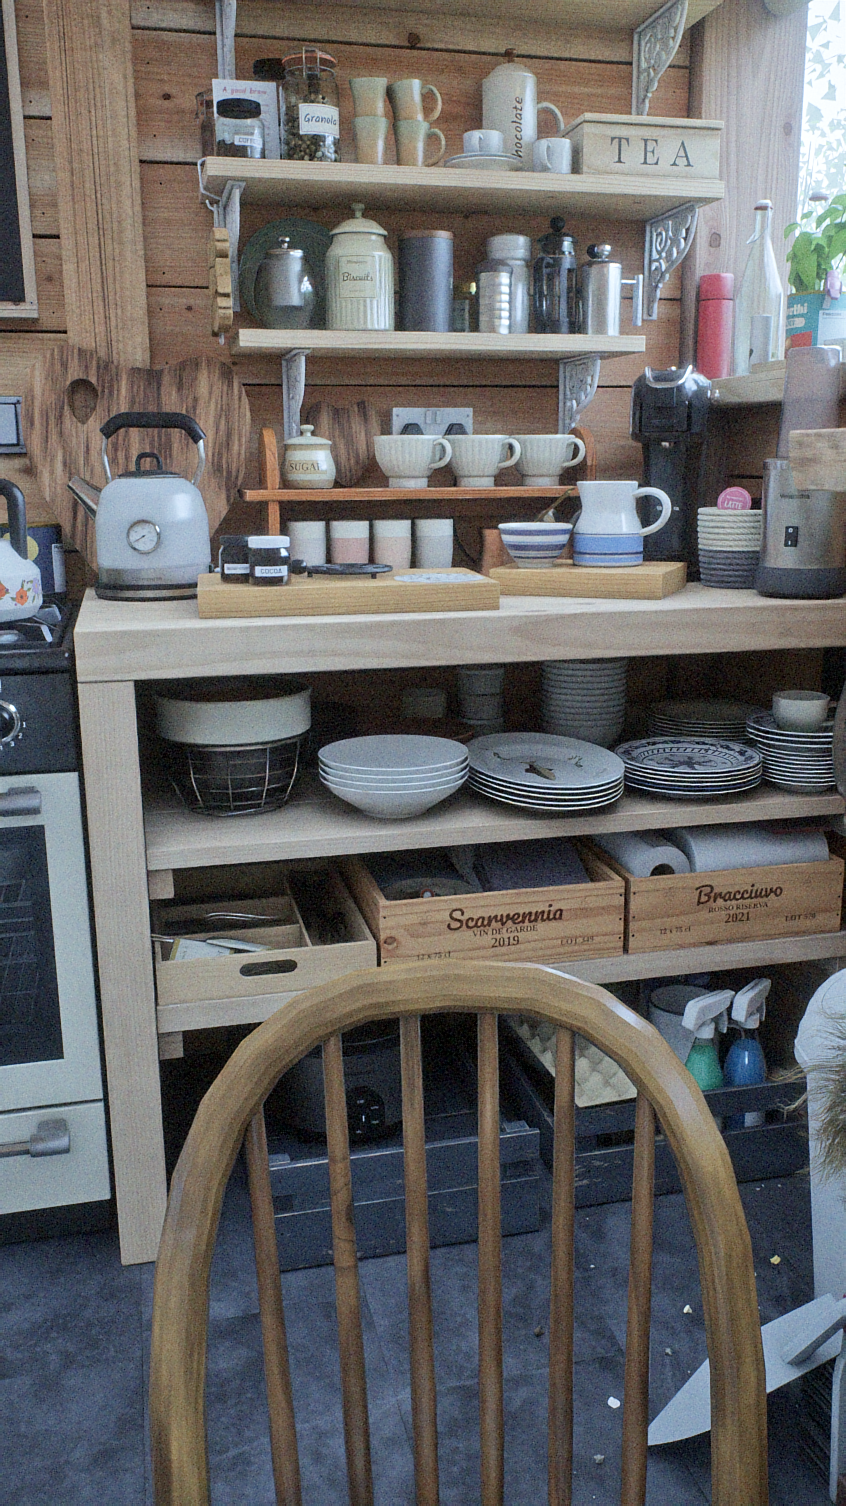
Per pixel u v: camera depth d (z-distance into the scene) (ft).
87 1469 4.630
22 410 6.494
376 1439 4.761
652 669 8.015
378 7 6.698
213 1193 2.431
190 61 6.581
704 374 7.308
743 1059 6.447
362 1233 5.782
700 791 6.084
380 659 5.417
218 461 6.785
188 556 6.169
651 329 7.510
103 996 5.471
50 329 6.710
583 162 6.519
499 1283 2.540
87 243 6.504
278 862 7.234
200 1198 2.423
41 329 6.700
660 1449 4.702
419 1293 2.523
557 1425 2.513
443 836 5.732
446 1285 5.646
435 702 7.307
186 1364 2.372
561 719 6.912
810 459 4.562
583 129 6.482
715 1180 2.487
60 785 5.256
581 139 6.516
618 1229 6.047
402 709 7.380
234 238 6.388
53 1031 5.500
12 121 6.395
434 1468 2.527
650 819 5.971
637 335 7.497
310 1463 4.649
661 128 6.576
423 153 6.432
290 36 6.671
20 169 6.453
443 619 5.445
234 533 7.190
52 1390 5.026
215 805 5.999
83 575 7.044
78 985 5.473
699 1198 2.482
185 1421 2.356
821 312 6.473
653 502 7.140
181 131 6.646
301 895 6.862
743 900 6.246
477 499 7.309
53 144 6.517
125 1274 5.741
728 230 7.311
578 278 7.336
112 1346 5.273
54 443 6.548
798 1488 4.519
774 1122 6.770
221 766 5.809
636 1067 2.517
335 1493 4.513
